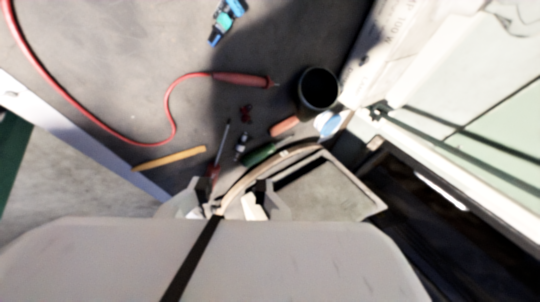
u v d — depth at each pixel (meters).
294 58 0.263
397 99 0.436
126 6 0.132
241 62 0.220
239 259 0.071
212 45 0.175
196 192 0.119
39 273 0.063
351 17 0.264
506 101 0.313
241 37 0.197
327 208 0.429
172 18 0.152
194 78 0.202
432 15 0.238
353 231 0.085
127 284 0.062
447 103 0.394
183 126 0.245
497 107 0.325
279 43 0.230
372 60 0.290
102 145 0.202
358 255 0.075
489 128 0.345
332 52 0.300
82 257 0.068
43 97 0.145
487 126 0.346
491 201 0.383
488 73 0.326
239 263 0.070
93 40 0.136
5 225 1.059
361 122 0.612
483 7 0.206
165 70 0.180
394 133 0.505
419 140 0.470
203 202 0.126
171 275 0.065
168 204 0.103
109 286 0.061
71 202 1.196
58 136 0.171
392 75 0.330
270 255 0.073
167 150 0.262
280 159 0.442
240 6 0.163
